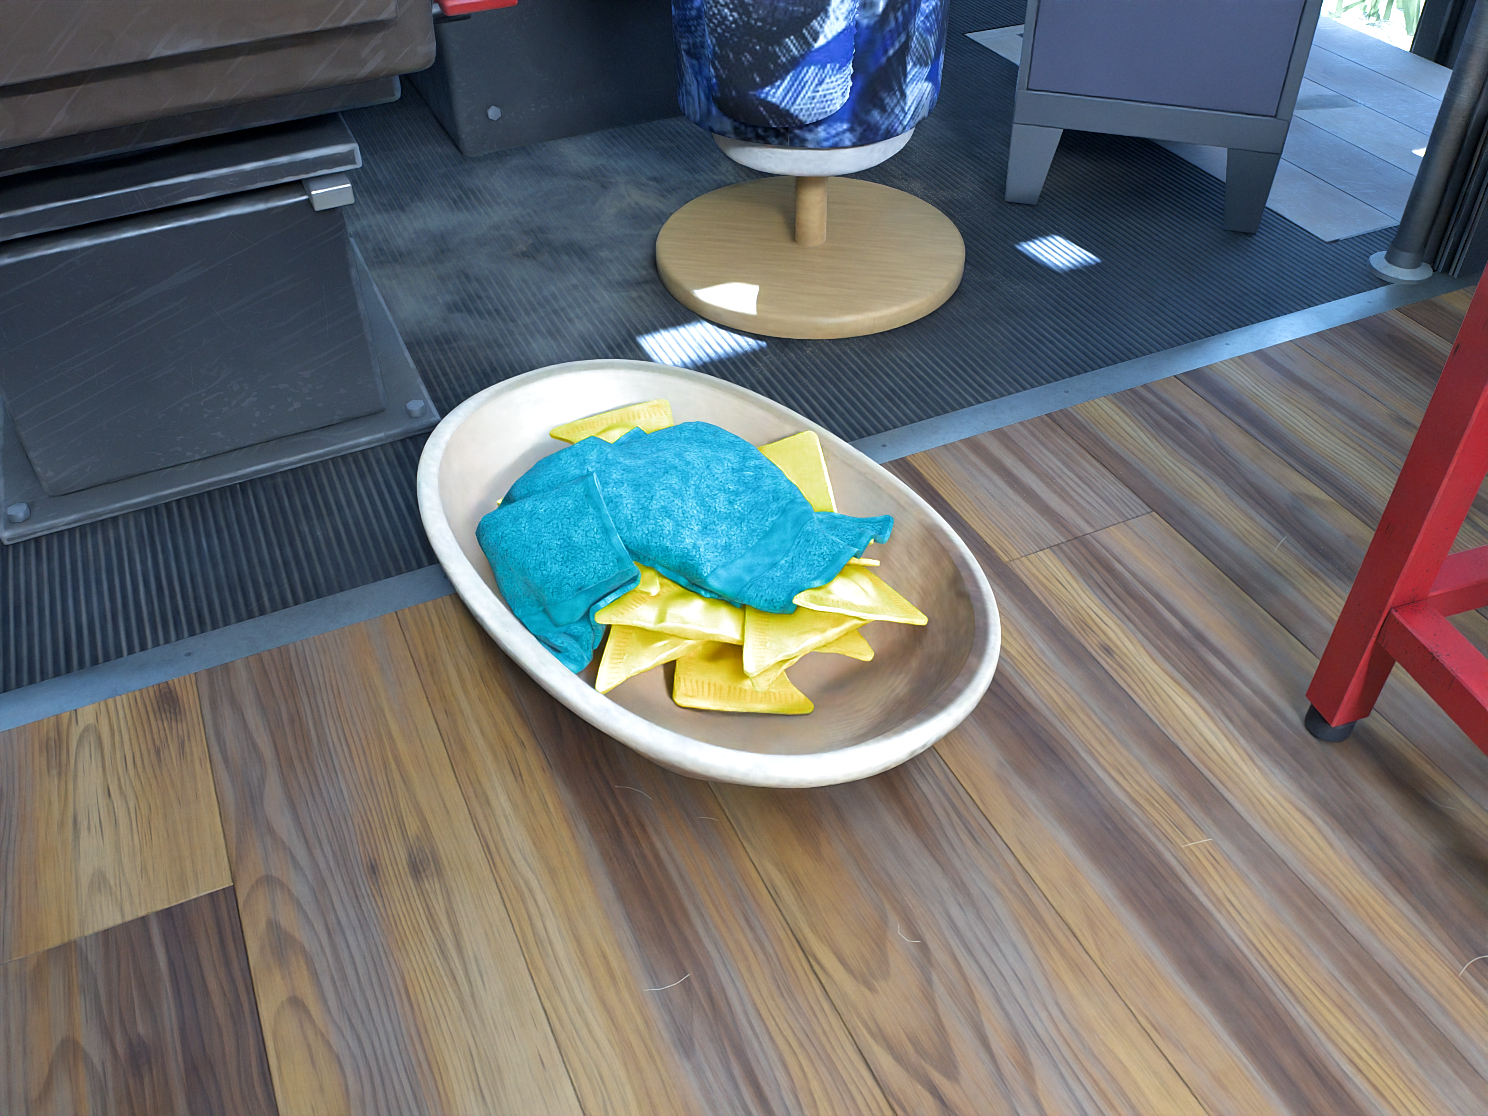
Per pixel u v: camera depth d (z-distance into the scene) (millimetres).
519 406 985
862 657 837
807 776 692
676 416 1007
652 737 713
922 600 850
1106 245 1395
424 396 1152
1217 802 811
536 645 773
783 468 940
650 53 1616
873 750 702
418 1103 663
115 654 919
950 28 1948
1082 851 784
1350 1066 673
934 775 831
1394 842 785
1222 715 868
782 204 1420
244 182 932
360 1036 692
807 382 1187
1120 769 833
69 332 961
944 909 753
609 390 1010
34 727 864
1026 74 1367
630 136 1630
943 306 1293
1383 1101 658
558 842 792
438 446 921
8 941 735
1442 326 1264
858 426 1132
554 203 1481
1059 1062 679
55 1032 691
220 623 944
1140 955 728
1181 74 1321
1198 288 1322
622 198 1490
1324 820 799
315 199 944
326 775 833
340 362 1080
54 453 1014
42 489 1051
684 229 1374
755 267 1307
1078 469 1083
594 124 1635
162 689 892
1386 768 831
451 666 909
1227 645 920
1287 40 1269
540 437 993
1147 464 1088
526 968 724
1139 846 786
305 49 771
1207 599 958
